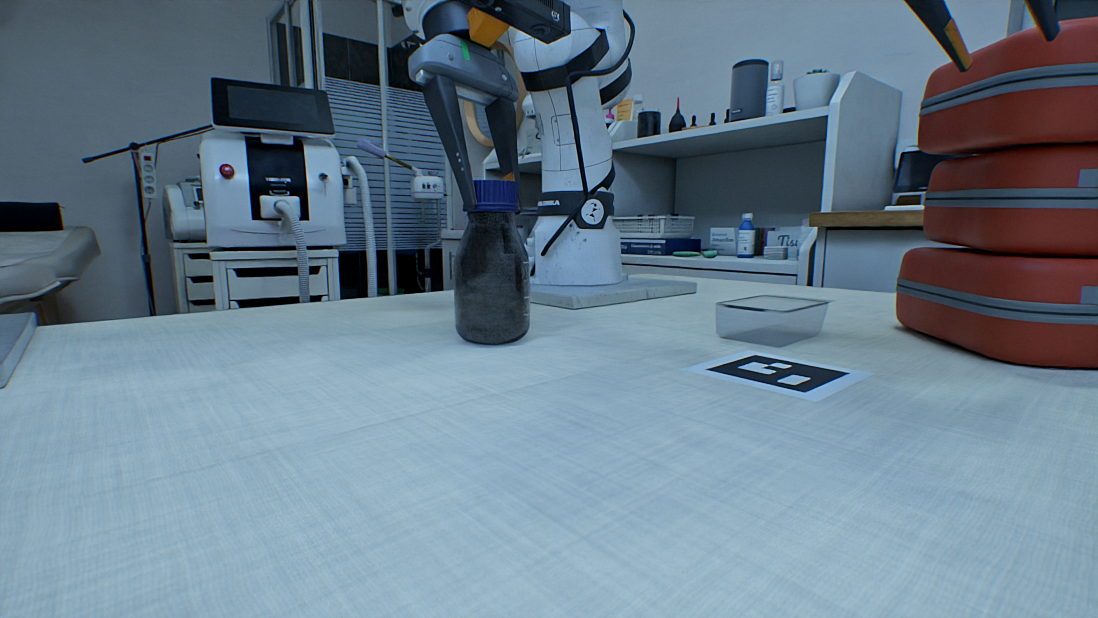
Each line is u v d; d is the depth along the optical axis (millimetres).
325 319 599
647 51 1936
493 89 488
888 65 1356
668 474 221
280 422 280
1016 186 389
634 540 174
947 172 486
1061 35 353
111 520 186
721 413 293
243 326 556
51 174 2584
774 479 216
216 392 332
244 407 304
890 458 236
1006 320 392
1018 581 154
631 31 826
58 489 208
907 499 200
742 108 1333
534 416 289
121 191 2759
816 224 1053
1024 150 388
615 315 625
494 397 321
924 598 147
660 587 151
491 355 428
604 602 145
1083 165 368
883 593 149
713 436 261
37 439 258
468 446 249
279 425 276
